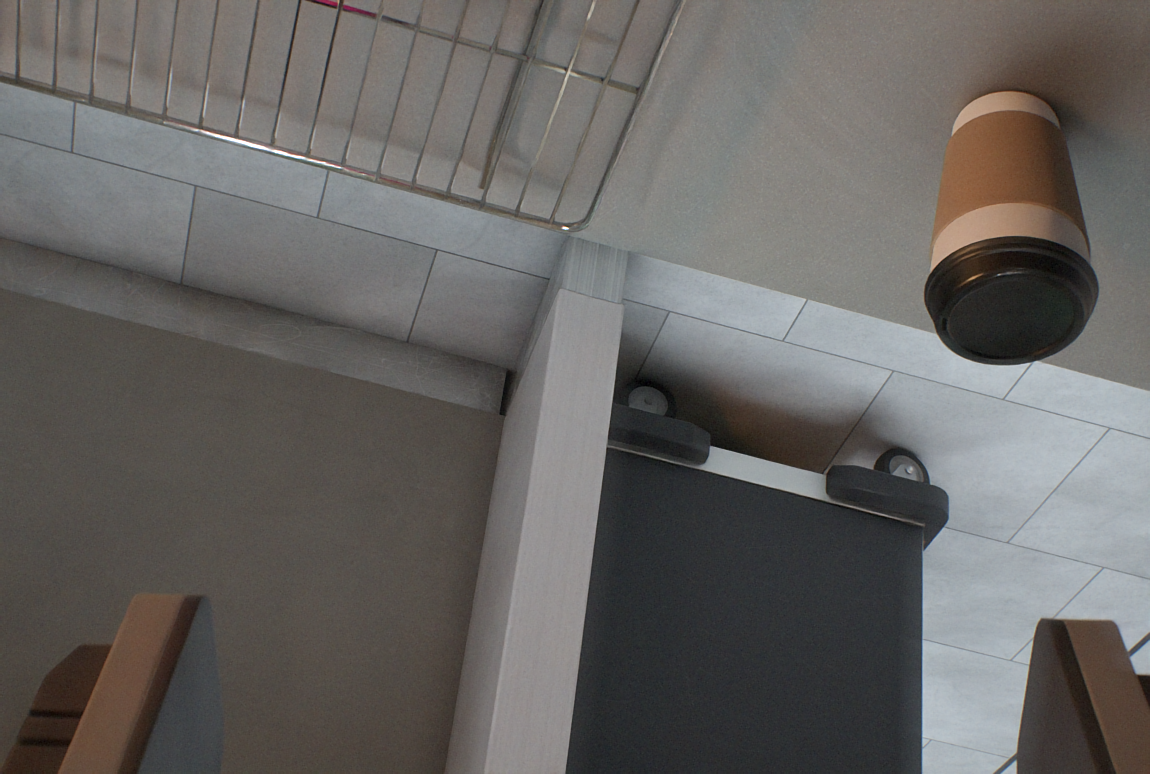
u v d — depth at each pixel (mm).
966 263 707
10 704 1990
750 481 2320
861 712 2173
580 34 741
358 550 2206
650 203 846
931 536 2386
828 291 880
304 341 2383
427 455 2306
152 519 2158
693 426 2306
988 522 2601
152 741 163
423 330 2403
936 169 808
